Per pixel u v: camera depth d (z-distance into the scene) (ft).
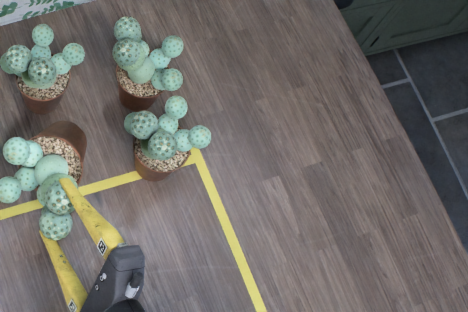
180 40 3.116
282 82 3.546
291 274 3.199
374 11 5.533
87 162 3.373
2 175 3.342
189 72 3.553
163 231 3.261
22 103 3.475
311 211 3.307
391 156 3.415
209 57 3.587
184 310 3.135
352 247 3.248
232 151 3.406
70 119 3.449
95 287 2.144
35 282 3.168
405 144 3.440
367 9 5.450
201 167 3.373
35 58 2.920
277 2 3.718
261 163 3.388
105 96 3.496
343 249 3.244
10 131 3.422
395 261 3.227
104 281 2.096
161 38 3.620
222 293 3.164
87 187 3.328
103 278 2.098
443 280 3.197
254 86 3.534
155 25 3.647
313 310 3.142
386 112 3.501
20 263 3.197
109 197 3.314
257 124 3.460
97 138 3.417
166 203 3.308
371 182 3.364
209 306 3.143
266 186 3.347
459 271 3.213
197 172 3.365
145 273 3.191
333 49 3.623
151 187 3.334
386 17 5.707
